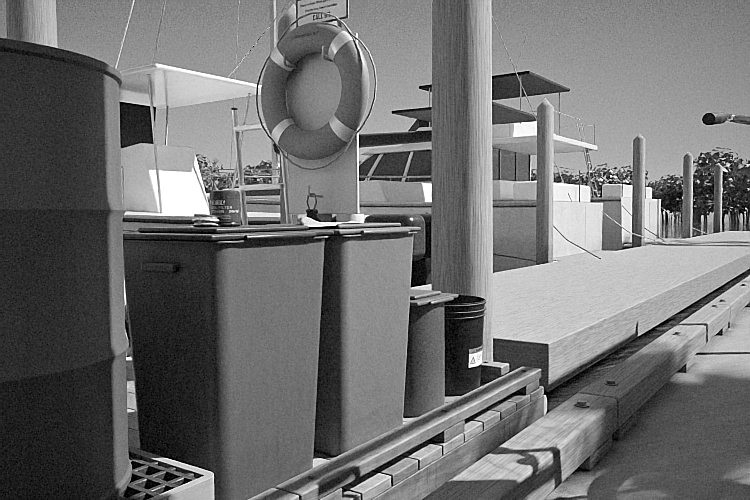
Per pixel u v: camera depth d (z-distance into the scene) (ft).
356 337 6.606
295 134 9.866
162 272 5.420
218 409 5.236
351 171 9.697
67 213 4.074
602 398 6.811
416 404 7.866
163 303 5.448
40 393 3.976
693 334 10.337
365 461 5.801
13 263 3.851
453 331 8.670
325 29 9.460
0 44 3.752
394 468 6.300
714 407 8.169
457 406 7.399
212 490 4.859
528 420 8.792
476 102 10.157
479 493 4.529
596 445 6.258
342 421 6.561
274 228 5.751
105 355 4.388
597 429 6.273
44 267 3.976
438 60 10.302
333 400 6.545
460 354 8.715
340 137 9.415
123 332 4.748
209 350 5.191
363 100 9.240
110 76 4.493
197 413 5.330
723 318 12.773
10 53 3.808
